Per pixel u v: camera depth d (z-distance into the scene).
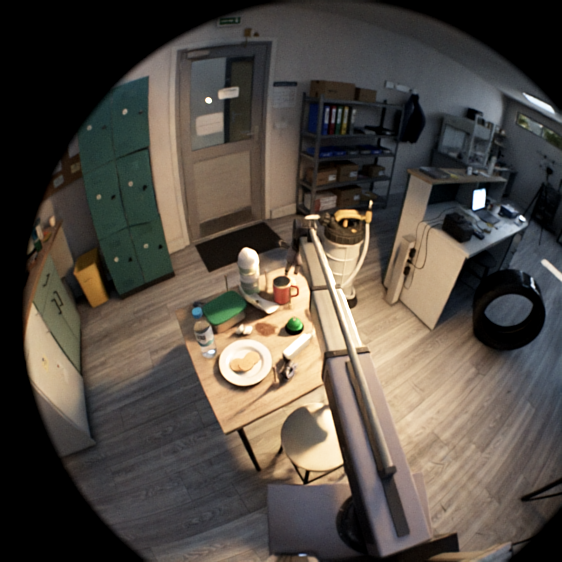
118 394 1.486
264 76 1.938
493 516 1.124
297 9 1.430
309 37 1.780
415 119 3.137
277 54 1.804
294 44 1.786
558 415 1.609
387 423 0.468
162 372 1.681
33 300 0.879
